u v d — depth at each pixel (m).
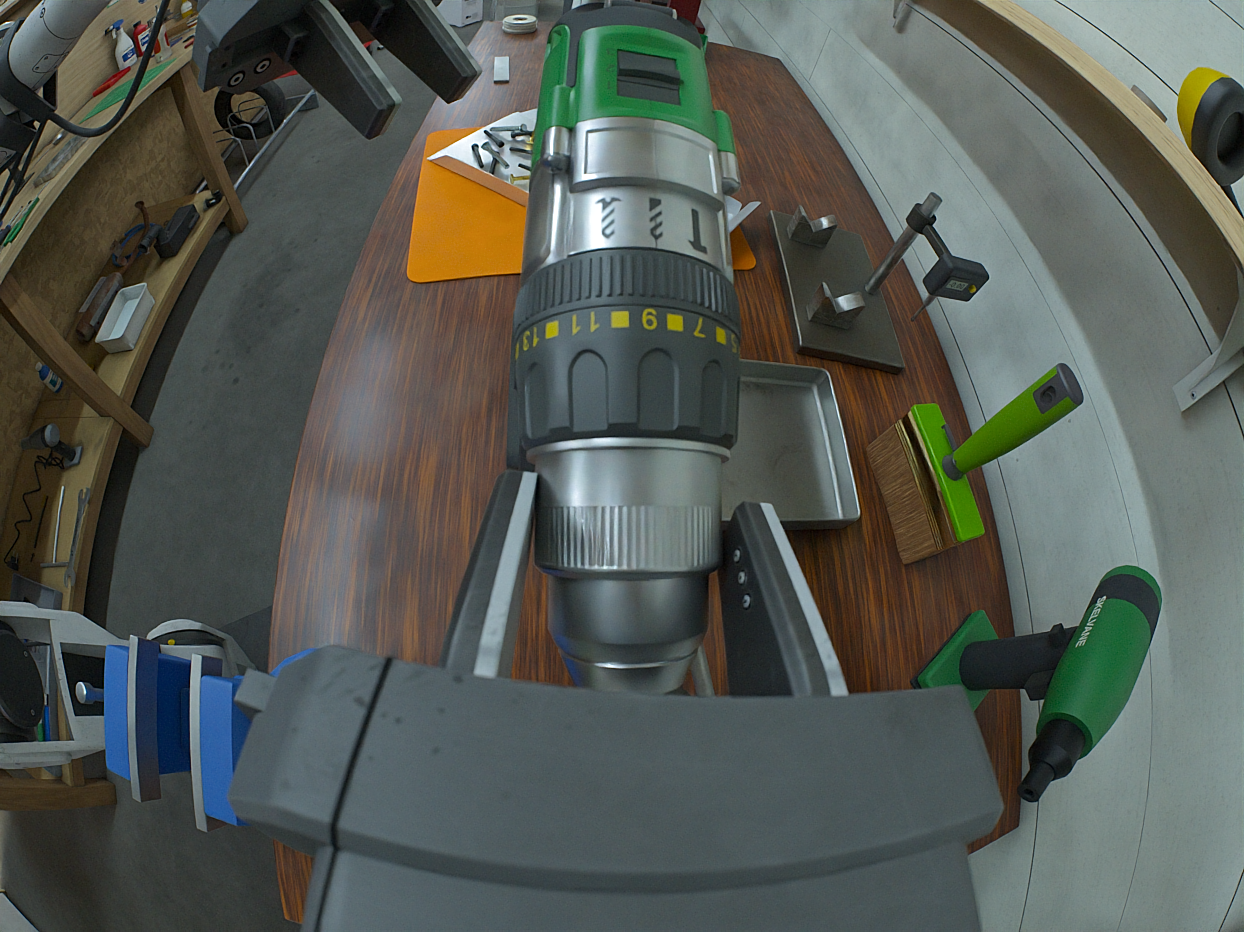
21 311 0.536
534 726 0.051
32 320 0.586
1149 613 0.164
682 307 0.102
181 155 1.504
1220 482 0.176
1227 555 0.162
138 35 0.768
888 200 0.628
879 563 0.410
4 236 0.419
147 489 1.138
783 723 0.055
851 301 0.472
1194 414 0.204
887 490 0.429
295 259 1.566
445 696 0.052
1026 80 0.310
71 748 0.218
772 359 0.484
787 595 0.091
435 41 0.139
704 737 0.053
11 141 0.087
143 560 1.052
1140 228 0.234
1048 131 0.309
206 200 1.341
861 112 0.653
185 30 0.956
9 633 0.202
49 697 0.596
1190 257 0.183
